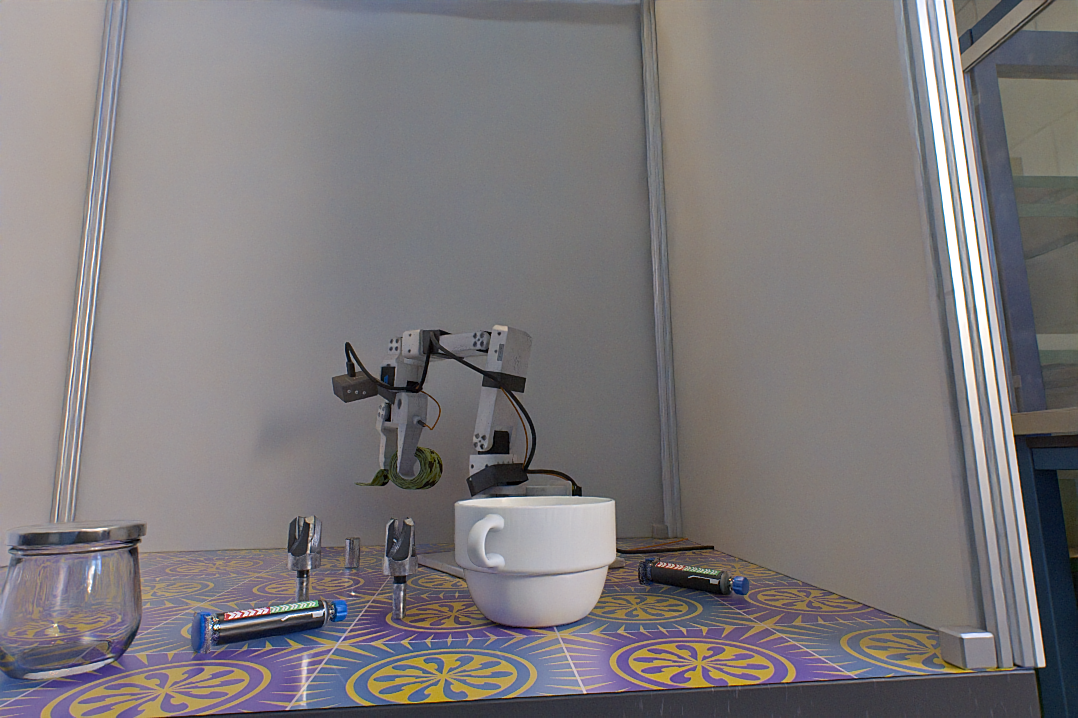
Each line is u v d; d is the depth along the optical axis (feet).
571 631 1.363
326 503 2.873
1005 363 3.879
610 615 1.497
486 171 3.221
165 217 3.016
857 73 1.589
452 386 3.020
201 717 0.940
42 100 2.642
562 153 3.280
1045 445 3.664
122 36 3.122
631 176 3.298
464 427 2.994
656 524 3.009
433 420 2.984
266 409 2.915
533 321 3.114
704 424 2.662
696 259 2.760
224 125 3.121
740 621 1.422
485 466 2.275
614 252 3.218
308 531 1.609
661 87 3.286
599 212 3.246
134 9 3.174
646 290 3.201
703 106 2.674
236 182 3.079
